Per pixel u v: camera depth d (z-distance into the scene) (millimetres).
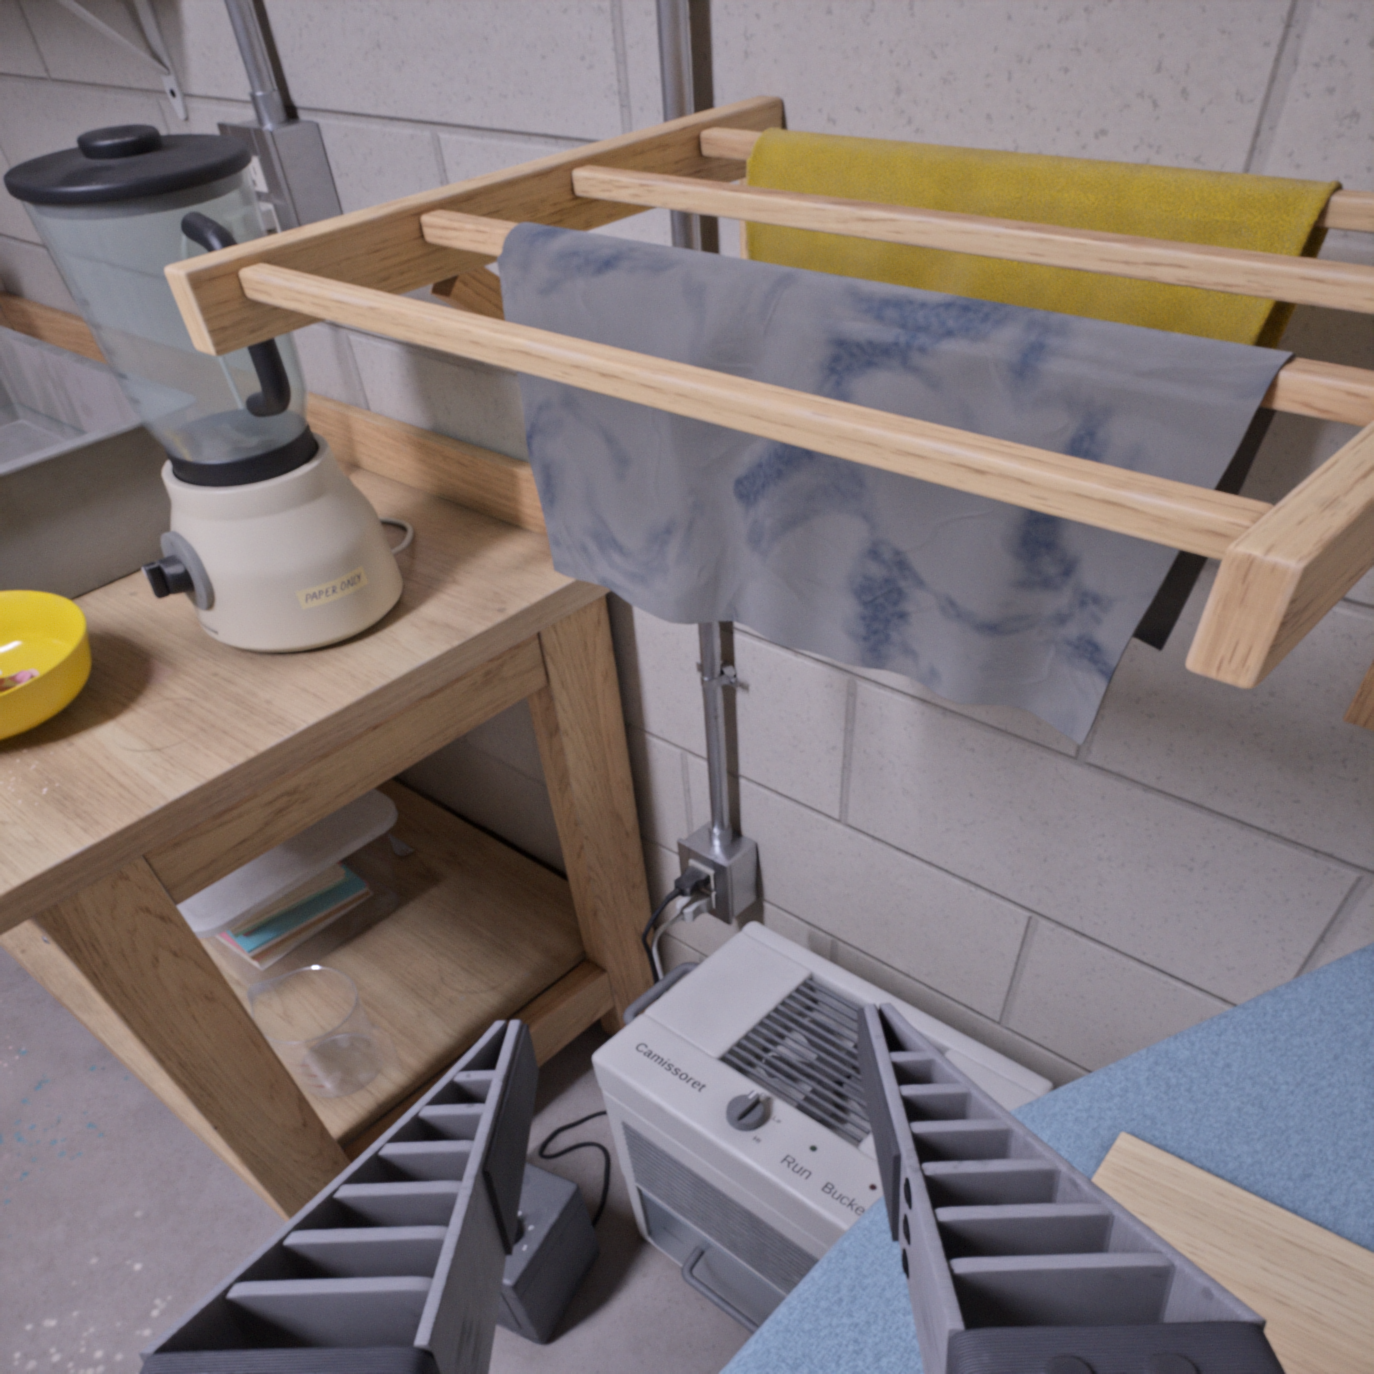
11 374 1228
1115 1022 1011
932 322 390
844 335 412
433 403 1086
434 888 1589
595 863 1314
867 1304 489
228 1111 1061
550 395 537
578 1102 1550
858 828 1077
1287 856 774
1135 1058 575
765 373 450
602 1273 1366
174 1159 1524
